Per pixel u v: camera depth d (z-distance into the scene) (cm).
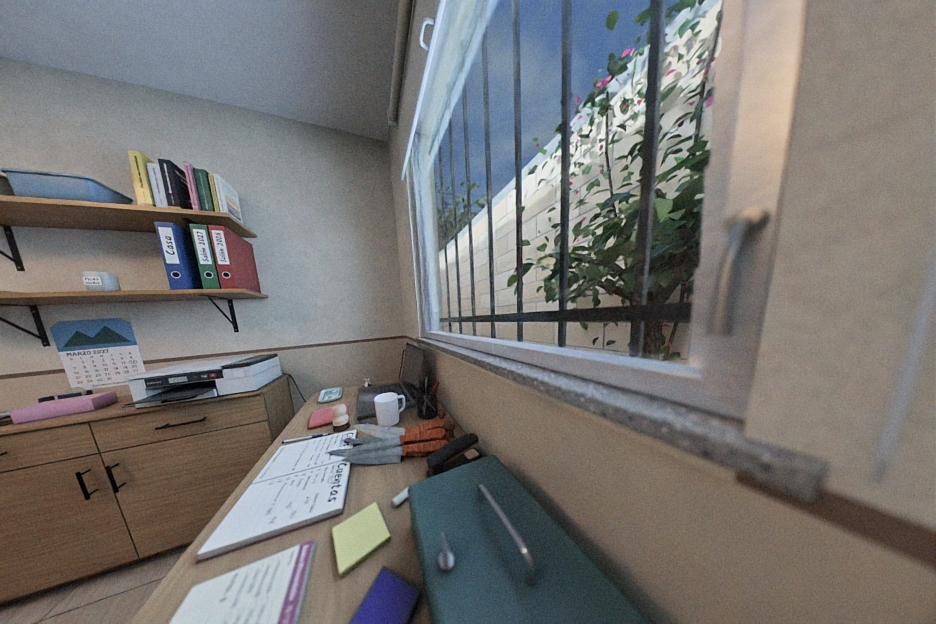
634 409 18.4
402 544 30.4
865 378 9.9
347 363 138.5
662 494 18.4
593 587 18.7
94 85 84.9
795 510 12.2
